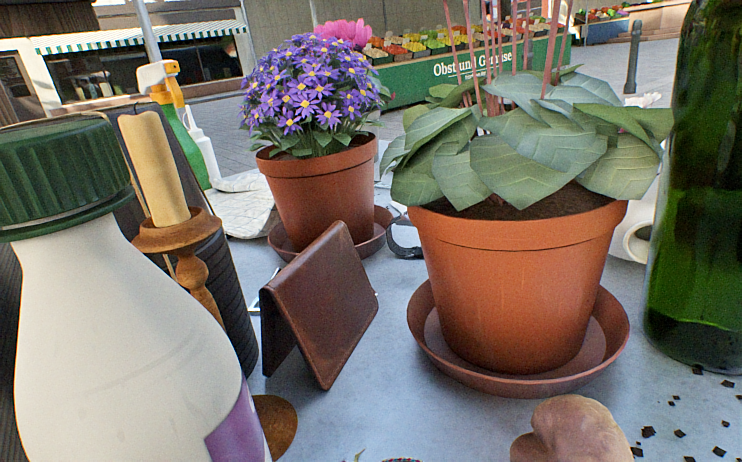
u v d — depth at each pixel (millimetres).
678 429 216
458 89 242
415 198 222
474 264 226
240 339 289
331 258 305
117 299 98
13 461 174
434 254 248
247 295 403
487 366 264
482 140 209
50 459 91
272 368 293
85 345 93
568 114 198
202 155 704
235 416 111
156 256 234
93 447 90
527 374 259
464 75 7771
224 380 109
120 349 95
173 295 111
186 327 107
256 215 578
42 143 85
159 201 184
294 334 258
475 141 207
